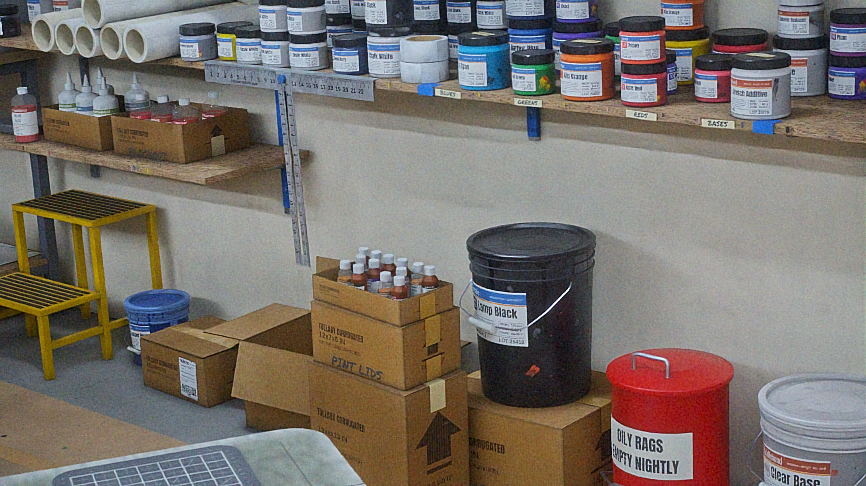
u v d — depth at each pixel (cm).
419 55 382.1
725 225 382.8
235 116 470.4
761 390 356.3
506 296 384.4
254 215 493.4
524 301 383.3
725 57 346.2
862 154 355.3
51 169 557.8
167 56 439.5
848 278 364.5
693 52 363.9
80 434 453.6
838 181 360.6
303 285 485.9
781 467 346.9
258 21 458.1
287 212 480.8
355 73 399.0
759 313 382.2
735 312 386.5
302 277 485.4
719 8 370.5
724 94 344.1
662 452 364.3
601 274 410.5
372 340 381.4
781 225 372.8
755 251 379.0
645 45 340.6
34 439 451.7
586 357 394.9
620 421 370.0
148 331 498.5
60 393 485.8
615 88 357.9
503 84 372.5
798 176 367.0
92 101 489.2
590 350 397.4
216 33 447.4
